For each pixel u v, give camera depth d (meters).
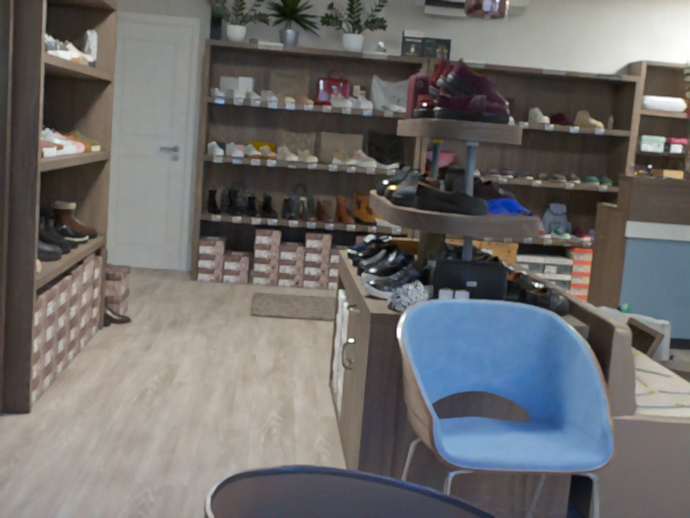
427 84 3.771
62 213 4.984
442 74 3.666
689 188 5.923
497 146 7.702
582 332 3.036
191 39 7.427
